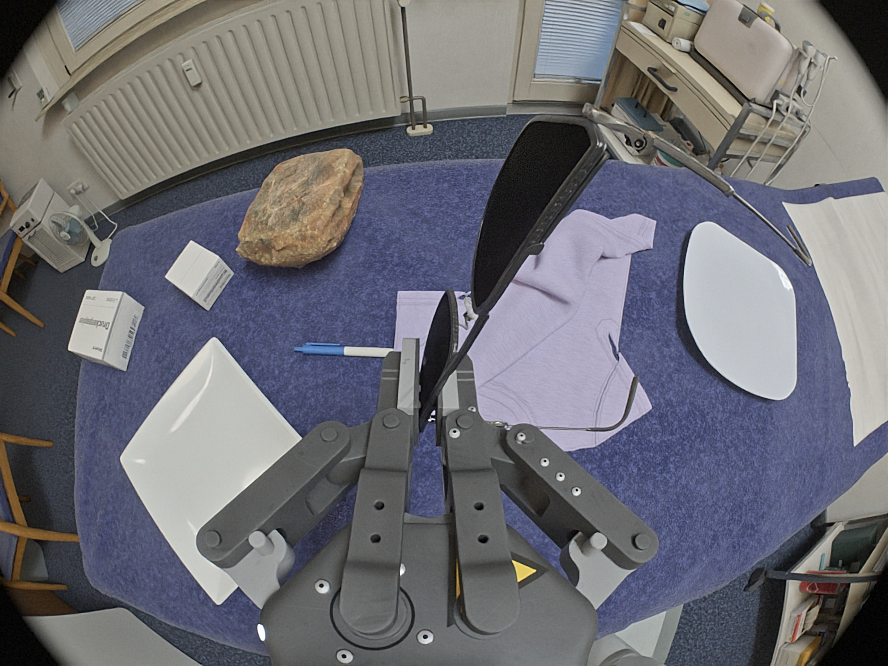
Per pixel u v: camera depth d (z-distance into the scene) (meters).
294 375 0.416
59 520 0.829
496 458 0.109
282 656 0.055
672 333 0.426
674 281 0.453
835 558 0.502
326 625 0.064
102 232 1.377
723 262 0.455
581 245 0.438
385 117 1.424
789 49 0.373
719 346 0.408
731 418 0.380
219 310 0.451
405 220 0.491
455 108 1.434
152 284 0.472
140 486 0.342
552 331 0.420
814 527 0.752
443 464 0.123
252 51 0.883
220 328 0.441
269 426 0.379
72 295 1.243
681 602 0.308
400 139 1.443
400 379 0.128
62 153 0.910
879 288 0.352
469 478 0.092
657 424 0.386
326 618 0.065
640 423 0.387
